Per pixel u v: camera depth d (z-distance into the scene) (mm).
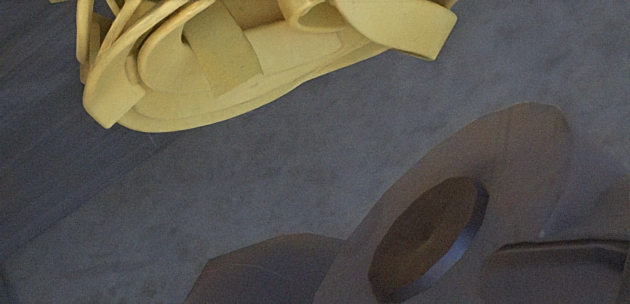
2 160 306
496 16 297
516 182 67
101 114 179
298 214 325
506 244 64
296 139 325
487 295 63
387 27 185
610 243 58
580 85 287
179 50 179
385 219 74
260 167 331
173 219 346
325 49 194
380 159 313
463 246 67
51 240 368
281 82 197
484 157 71
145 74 177
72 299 365
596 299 57
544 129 68
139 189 352
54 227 368
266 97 201
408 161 309
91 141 315
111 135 316
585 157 66
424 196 72
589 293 57
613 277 57
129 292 354
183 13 166
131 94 180
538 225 63
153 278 350
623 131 282
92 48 178
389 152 312
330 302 73
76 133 307
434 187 71
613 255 57
